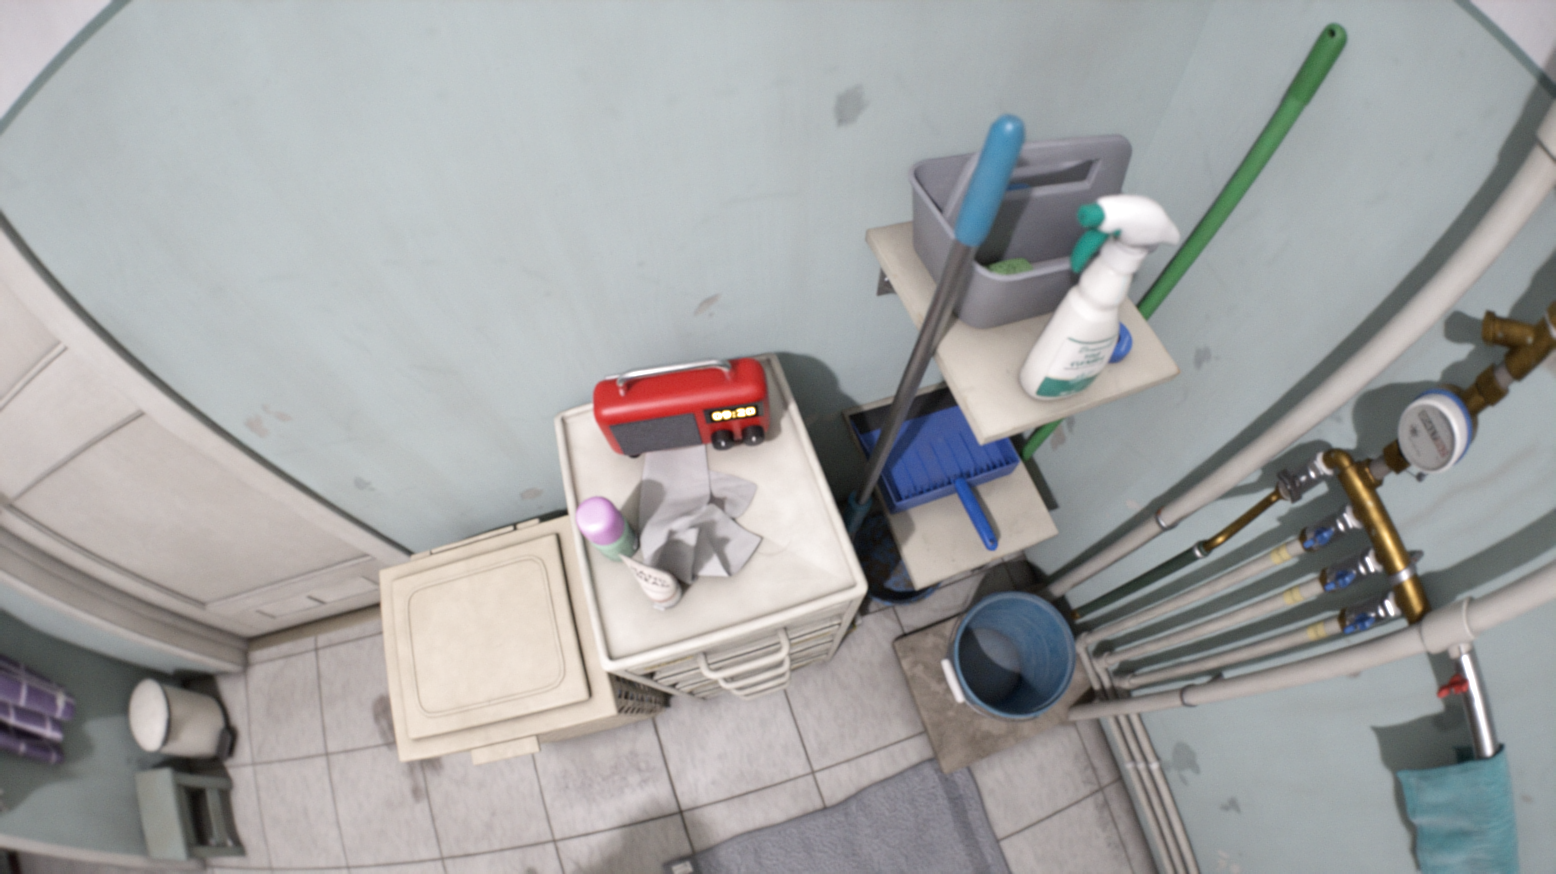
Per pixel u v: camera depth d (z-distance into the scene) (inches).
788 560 26.53
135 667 39.07
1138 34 19.98
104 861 21.54
